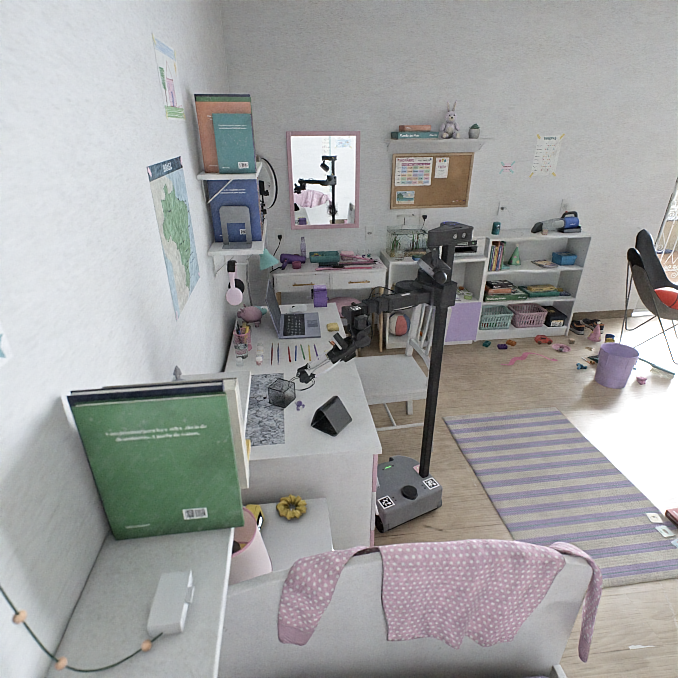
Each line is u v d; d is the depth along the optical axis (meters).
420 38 3.057
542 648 1.132
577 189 3.676
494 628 1.010
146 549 0.707
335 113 3.195
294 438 1.533
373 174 3.416
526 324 3.877
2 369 0.500
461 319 3.644
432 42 3.077
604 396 3.065
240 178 1.689
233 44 2.940
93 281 0.741
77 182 0.708
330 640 1.005
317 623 0.916
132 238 0.941
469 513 2.148
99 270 0.767
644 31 3.219
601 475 2.373
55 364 0.608
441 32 3.058
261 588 0.896
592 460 2.478
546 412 2.887
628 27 3.194
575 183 3.651
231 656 0.984
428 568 0.916
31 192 0.578
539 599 1.015
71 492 0.632
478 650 1.100
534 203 3.683
